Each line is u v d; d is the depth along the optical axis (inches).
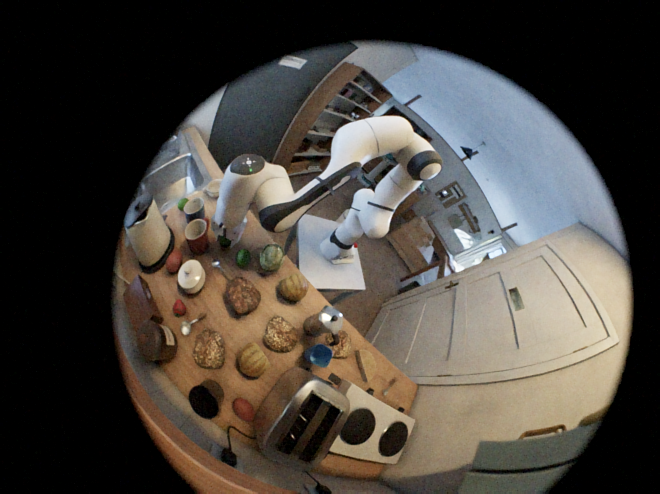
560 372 10.91
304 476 10.02
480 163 93.64
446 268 71.84
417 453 19.10
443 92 28.04
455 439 17.40
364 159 9.99
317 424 10.64
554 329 16.52
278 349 16.18
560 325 15.58
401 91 66.07
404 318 61.64
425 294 63.23
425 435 21.60
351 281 34.50
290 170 58.02
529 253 32.87
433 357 37.41
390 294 91.98
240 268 15.76
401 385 28.99
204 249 11.75
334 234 27.86
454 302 47.56
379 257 95.26
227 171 5.25
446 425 20.82
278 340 15.96
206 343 10.02
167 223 6.85
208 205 12.27
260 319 16.38
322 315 16.23
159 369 4.44
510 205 91.29
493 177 88.35
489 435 13.96
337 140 8.13
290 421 9.36
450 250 157.01
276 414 9.36
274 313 17.85
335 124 50.29
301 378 12.45
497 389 19.28
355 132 7.70
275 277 19.06
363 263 84.15
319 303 22.75
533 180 33.01
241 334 14.23
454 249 153.96
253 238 17.64
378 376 25.98
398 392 27.90
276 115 24.14
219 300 13.09
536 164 22.39
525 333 21.84
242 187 6.79
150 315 4.36
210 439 5.02
